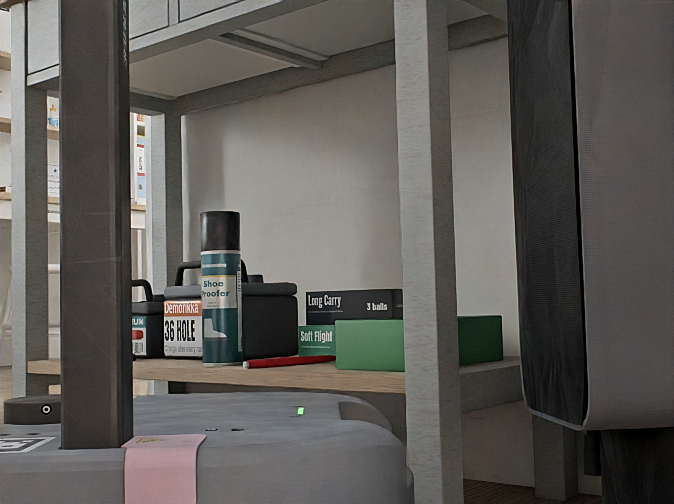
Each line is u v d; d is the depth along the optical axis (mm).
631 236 649
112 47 527
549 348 709
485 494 1069
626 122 654
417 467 832
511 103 805
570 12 664
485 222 1171
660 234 651
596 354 642
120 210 525
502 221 1154
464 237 1191
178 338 1217
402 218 852
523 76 746
